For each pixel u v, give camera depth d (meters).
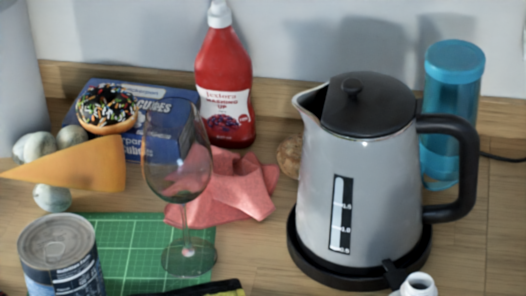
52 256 1.138
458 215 1.228
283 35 1.416
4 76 1.361
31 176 1.301
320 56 1.428
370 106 1.142
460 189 1.206
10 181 1.407
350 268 1.222
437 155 1.293
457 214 1.228
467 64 1.219
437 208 1.238
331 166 1.152
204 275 1.260
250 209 1.314
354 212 1.174
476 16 1.340
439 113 1.156
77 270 1.138
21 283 1.263
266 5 1.390
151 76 1.485
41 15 1.470
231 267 1.271
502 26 1.343
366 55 1.412
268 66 1.455
